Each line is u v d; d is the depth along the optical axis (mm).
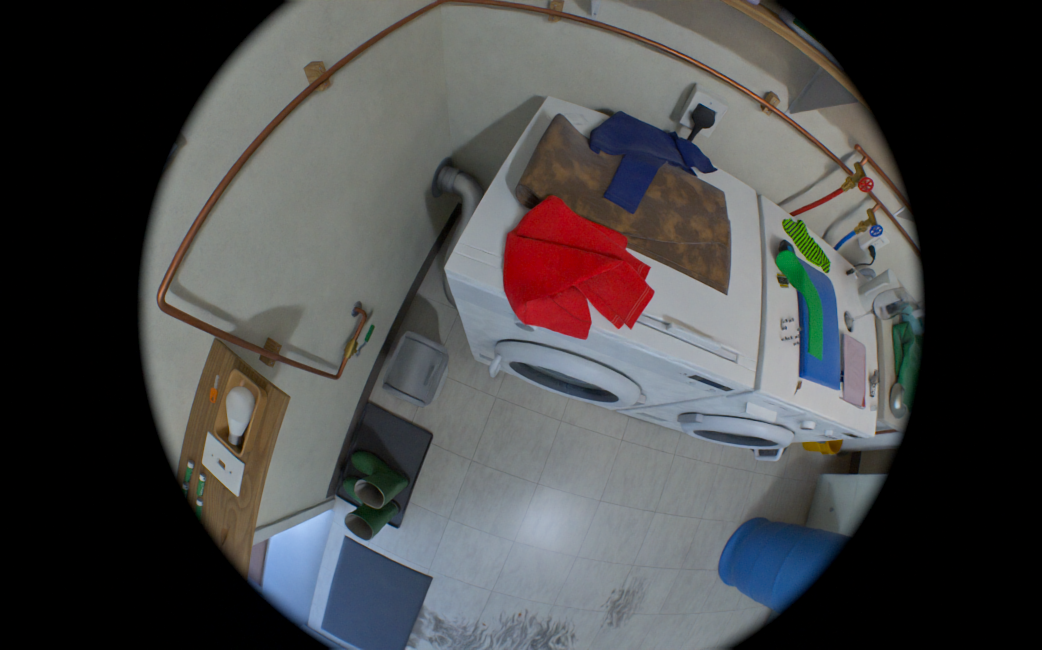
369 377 1266
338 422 1074
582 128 722
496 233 594
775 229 707
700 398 777
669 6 463
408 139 882
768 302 622
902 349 661
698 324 580
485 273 566
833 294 641
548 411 1398
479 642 955
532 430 1363
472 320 816
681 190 654
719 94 625
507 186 633
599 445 1367
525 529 1208
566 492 1283
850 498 977
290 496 774
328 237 716
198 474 318
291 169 491
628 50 624
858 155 503
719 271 616
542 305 552
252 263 479
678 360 560
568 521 1237
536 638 990
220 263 391
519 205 620
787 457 1406
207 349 397
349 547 1056
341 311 906
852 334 638
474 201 1236
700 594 1105
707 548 1210
